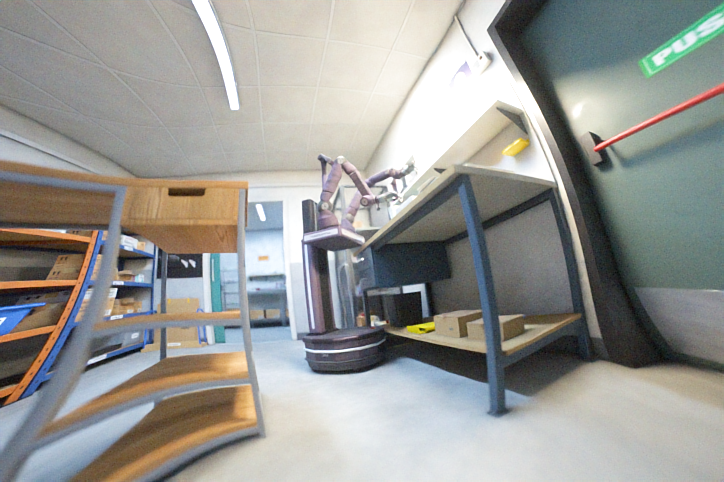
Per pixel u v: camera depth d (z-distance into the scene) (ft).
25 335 5.252
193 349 7.785
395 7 4.829
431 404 2.821
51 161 6.929
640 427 1.781
